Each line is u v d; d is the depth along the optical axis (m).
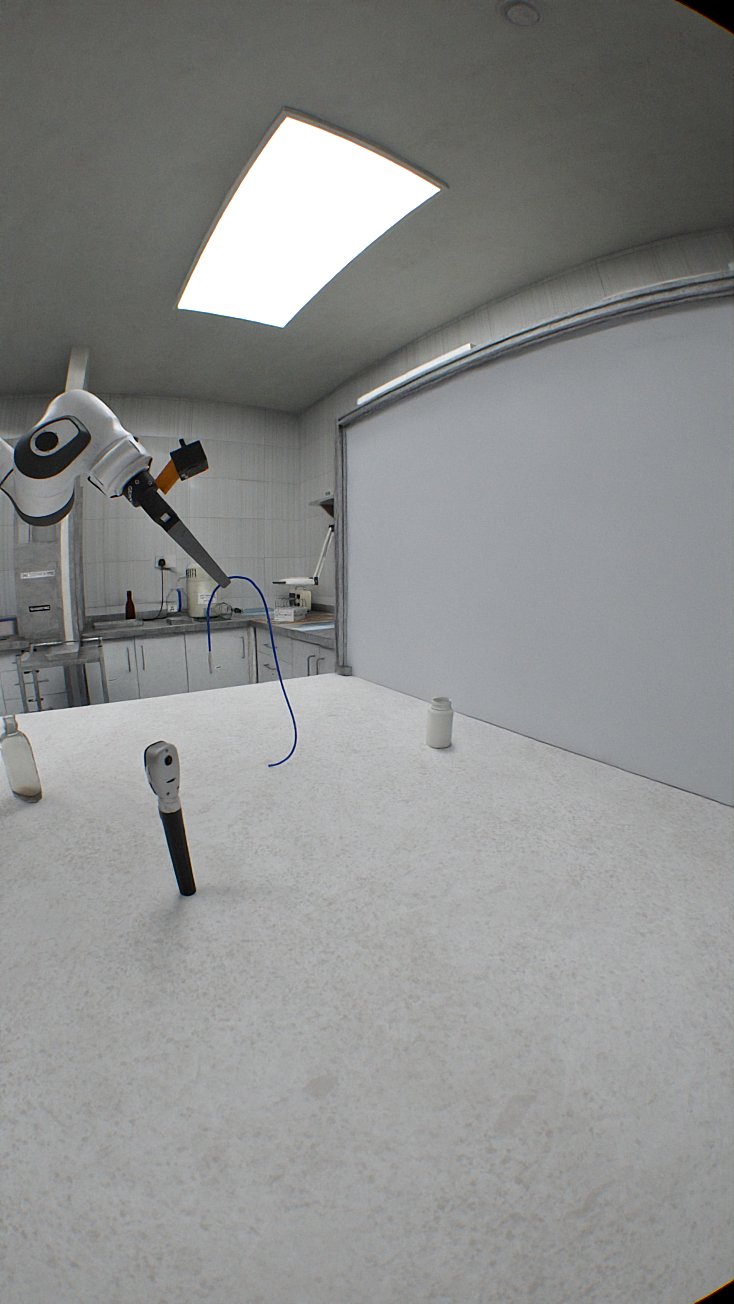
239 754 0.712
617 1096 0.121
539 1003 0.220
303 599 2.979
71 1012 0.198
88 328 1.447
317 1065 0.189
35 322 1.246
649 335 0.409
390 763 0.677
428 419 0.885
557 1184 0.074
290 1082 0.174
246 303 1.465
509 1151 0.107
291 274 1.269
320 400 2.746
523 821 0.481
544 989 0.232
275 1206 0.083
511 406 0.686
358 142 0.559
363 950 0.299
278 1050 0.200
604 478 0.560
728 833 0.357
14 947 0.242
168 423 2.533
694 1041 0.133
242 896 0.366
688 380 0.384
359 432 1.124
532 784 0.576
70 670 1.922
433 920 0.331
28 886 0.326
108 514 2.452
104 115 0.308
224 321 1.641
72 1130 0.103
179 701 1.018
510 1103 0.143
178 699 1.035
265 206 0.845
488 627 0.830
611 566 0.580
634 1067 0.137
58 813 0.475
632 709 0.570
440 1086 0.166
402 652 1.081
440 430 0.860
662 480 0.473
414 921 0.331
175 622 2.310
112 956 0.266
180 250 1.046
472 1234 0.055
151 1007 0.223
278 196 0.800
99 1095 0.137
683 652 0.487
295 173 0.694
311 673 1.959
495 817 0.498
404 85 0.331
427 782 0.607
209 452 2.737
